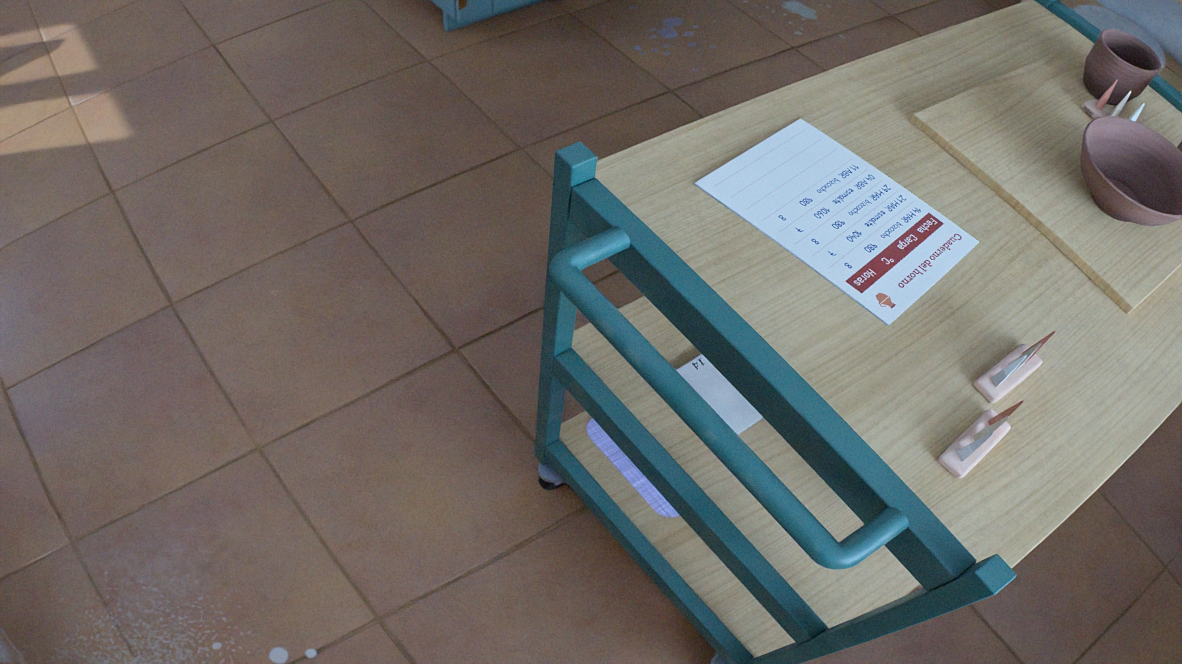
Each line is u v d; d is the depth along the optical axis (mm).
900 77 866
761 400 676
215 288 1676
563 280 680
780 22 2216
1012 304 716
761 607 1208
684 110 1999
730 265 718
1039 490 623
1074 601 1411
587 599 1398
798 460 993
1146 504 1520
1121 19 2133
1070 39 949
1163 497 1529
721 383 1031
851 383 666
